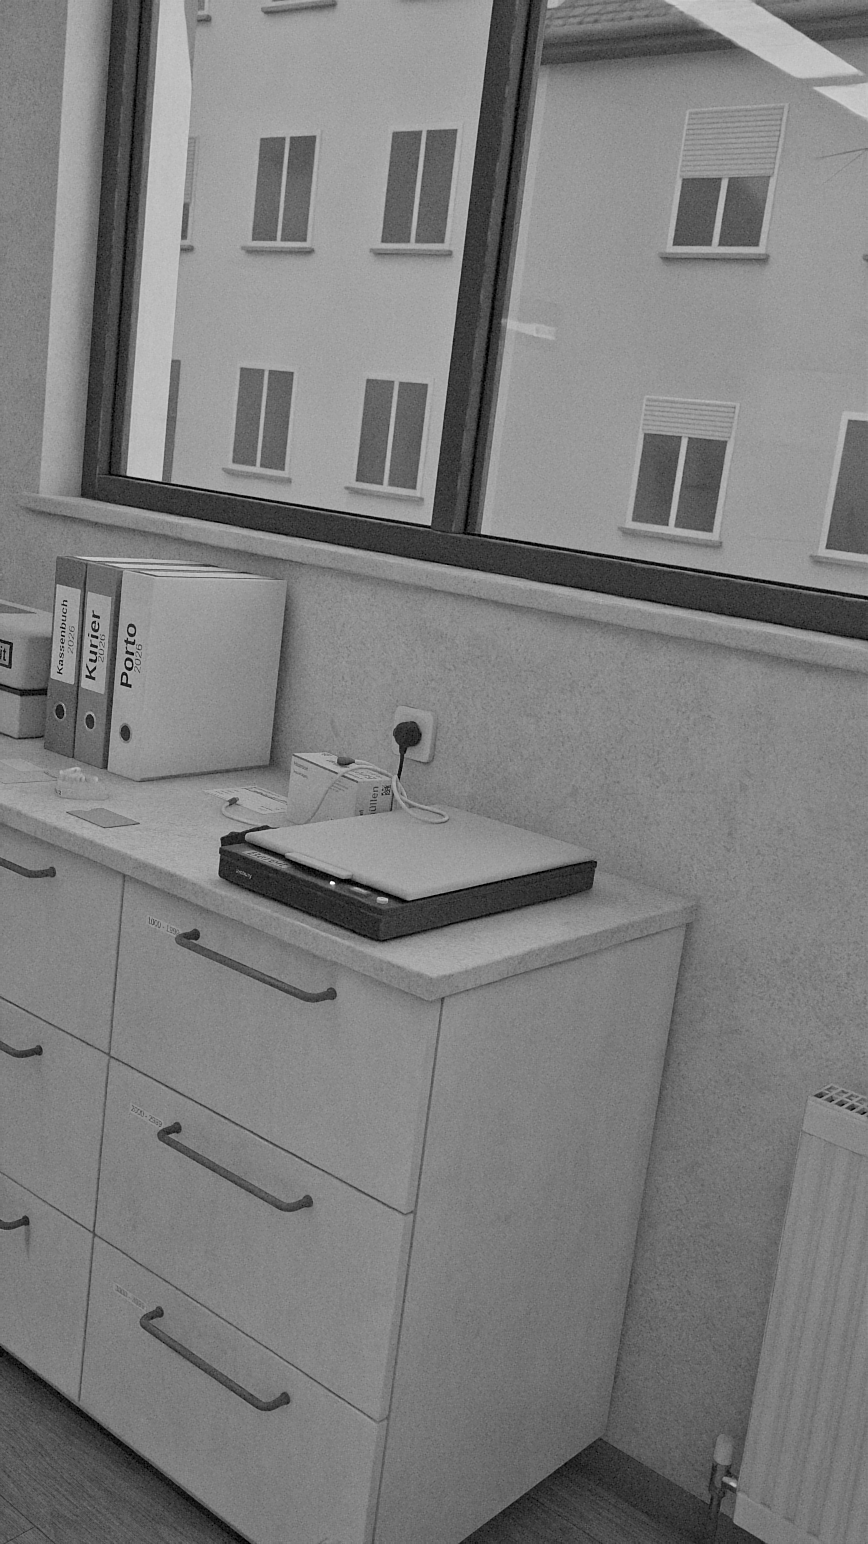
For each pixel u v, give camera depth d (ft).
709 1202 6.863
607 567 7.300
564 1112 6.322
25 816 6.818
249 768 8.254
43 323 9.449
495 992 5.720
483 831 6.729
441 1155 5.688
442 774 7.668
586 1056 6.358
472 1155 5.853
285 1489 6.149
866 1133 5.988
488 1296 6.183
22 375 9.632
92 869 6.642
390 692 7.850
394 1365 5.789
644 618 6.731
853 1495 6.173
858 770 6.230
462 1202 5.874
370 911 5.610
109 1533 6.629
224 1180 6.241
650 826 6.897
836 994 6.376
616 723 6.969
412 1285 5.735
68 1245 6.983
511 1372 6.470
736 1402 6.861
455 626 7.535
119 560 8.082
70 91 9.175
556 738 7.194
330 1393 5.938
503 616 7.337
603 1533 7.009
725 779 6.629
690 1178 6.917
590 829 7.111
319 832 6.357
